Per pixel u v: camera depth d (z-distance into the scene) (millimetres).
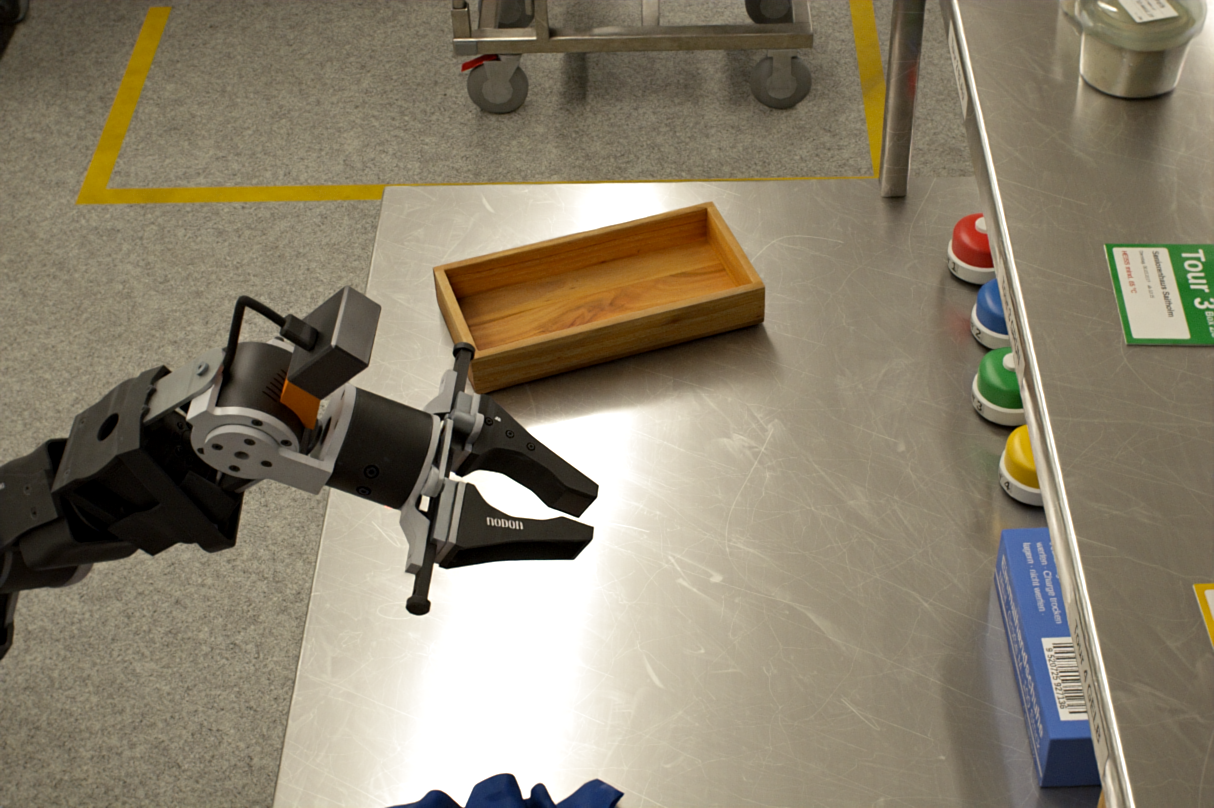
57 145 3692
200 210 3520
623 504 1689
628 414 1776
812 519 1668
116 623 2776
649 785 1465
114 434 984
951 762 1472
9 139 3713
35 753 2606
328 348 900
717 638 1571
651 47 3596
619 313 1868
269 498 2957
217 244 3442
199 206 3530
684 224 1929
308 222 3482
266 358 960
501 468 1037
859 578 1615
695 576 1623
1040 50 1387
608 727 1507
